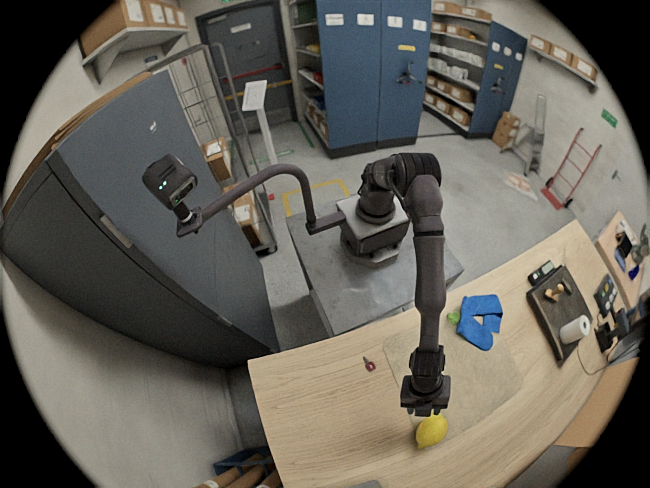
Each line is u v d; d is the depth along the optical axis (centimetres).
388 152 262.8
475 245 177.9
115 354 52.2
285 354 59.2
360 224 70.1
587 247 66.3
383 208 65.9
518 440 34.1
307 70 245.2
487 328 55.8
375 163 51.6
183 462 54.0
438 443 40.5
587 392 32.1
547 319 49.6
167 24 68.7
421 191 28.8
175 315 59.3
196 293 56.8
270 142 221.4
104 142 25.6
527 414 38.2
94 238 28.2
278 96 294.1
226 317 72.8
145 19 44.0
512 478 26.4
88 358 38.6
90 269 32.7
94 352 42.4
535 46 113.6
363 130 236.3
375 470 38.9
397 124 238.9
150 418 53.5
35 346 18.6
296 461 41.7
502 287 63.6
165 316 58.1
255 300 119.9
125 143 32.9
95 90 47.1
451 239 183.5
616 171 91.7
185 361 97.1
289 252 188.5
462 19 170.0
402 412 47.6
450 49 214.6
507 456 32.2
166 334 68.4
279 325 154.2
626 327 26.2
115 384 45.7
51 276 27.1
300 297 165.4
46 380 17.9
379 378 53.6
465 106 250.9
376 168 49.6
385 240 75.2
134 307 49.3
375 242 73.6
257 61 237.3
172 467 46.5
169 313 57.4
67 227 23.0
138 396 53.9
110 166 28.1
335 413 49.3
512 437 35.5
